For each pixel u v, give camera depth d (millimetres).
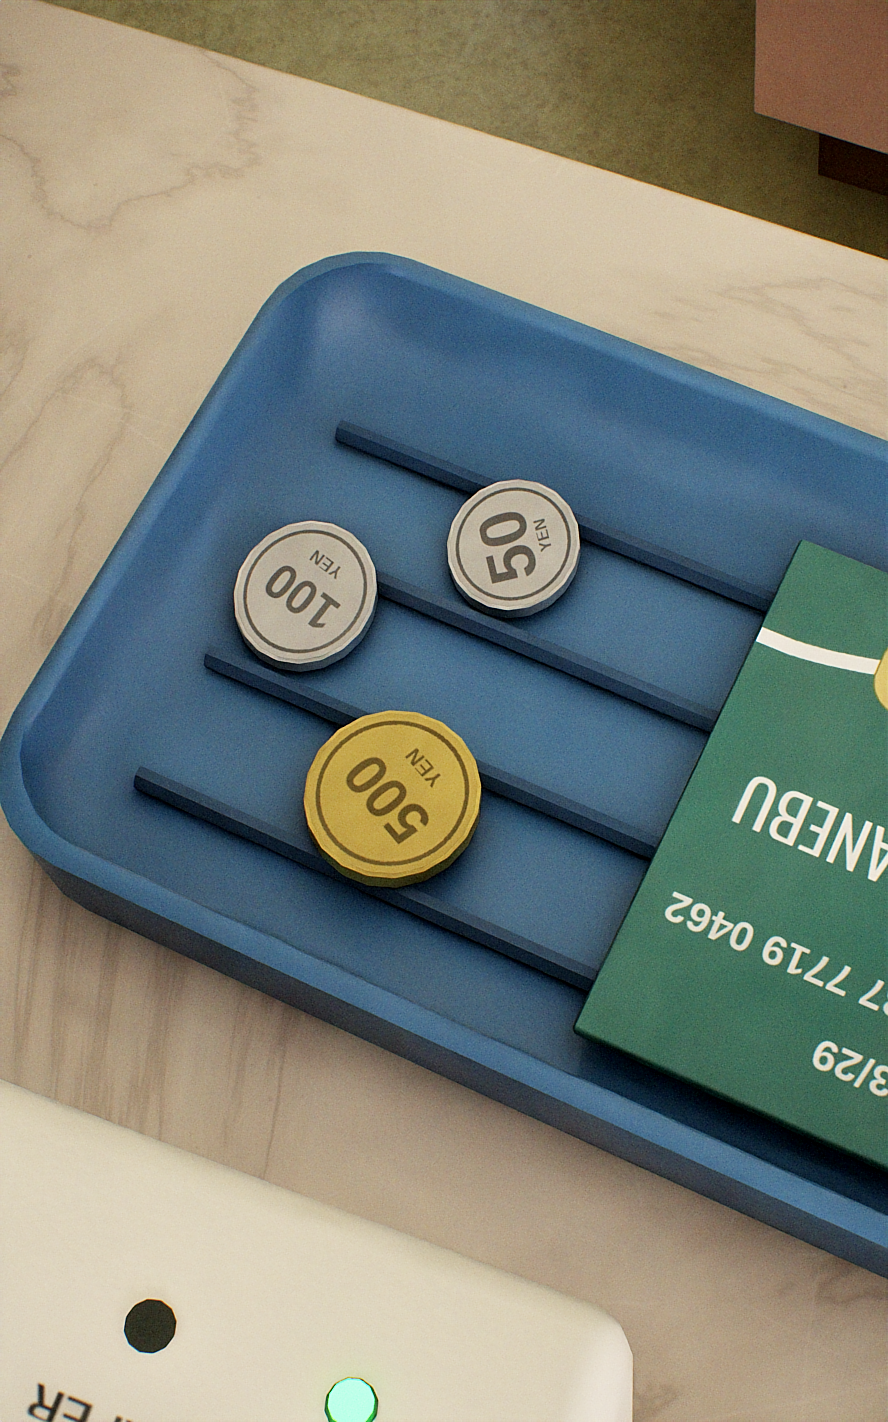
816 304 566
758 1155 468
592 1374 316
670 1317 458
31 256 581
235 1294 322
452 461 545
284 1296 322
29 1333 320
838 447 527
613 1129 460
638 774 507
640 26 2052
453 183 586
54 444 555
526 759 510
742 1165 452
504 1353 317
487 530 531
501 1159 474
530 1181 472
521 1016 484
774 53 1837
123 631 519
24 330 570
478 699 517
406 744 506
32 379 564
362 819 498
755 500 535
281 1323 320
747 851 492
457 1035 466
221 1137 478
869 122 1838
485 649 522
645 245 575
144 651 521
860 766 500
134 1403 316
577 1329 318
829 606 518
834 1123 465
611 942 490
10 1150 332
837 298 567
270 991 484
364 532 537
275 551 529
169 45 610
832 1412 449
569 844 501
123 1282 323
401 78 2033
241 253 579
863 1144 463
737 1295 460
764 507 534
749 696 508
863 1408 449
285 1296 322
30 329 570
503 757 510
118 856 502
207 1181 330
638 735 512
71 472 551
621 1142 462
